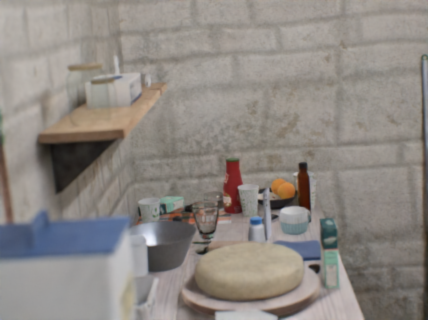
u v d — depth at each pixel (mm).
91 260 913
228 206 2770
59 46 1919
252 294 1844
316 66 2861
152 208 2595
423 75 2821
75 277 918
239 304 1847
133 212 2957
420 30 2821
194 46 2862
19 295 926
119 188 2693
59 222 1048
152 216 2604
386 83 2866
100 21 2501
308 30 2835
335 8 2815
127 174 2885
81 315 929
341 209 2979
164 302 1993
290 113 2906
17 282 922
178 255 2208
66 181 1764
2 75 1467
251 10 2824
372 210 2977
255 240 2321
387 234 2996
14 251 932
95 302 925
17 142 1531
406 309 3062
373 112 2891
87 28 2276
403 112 2885
